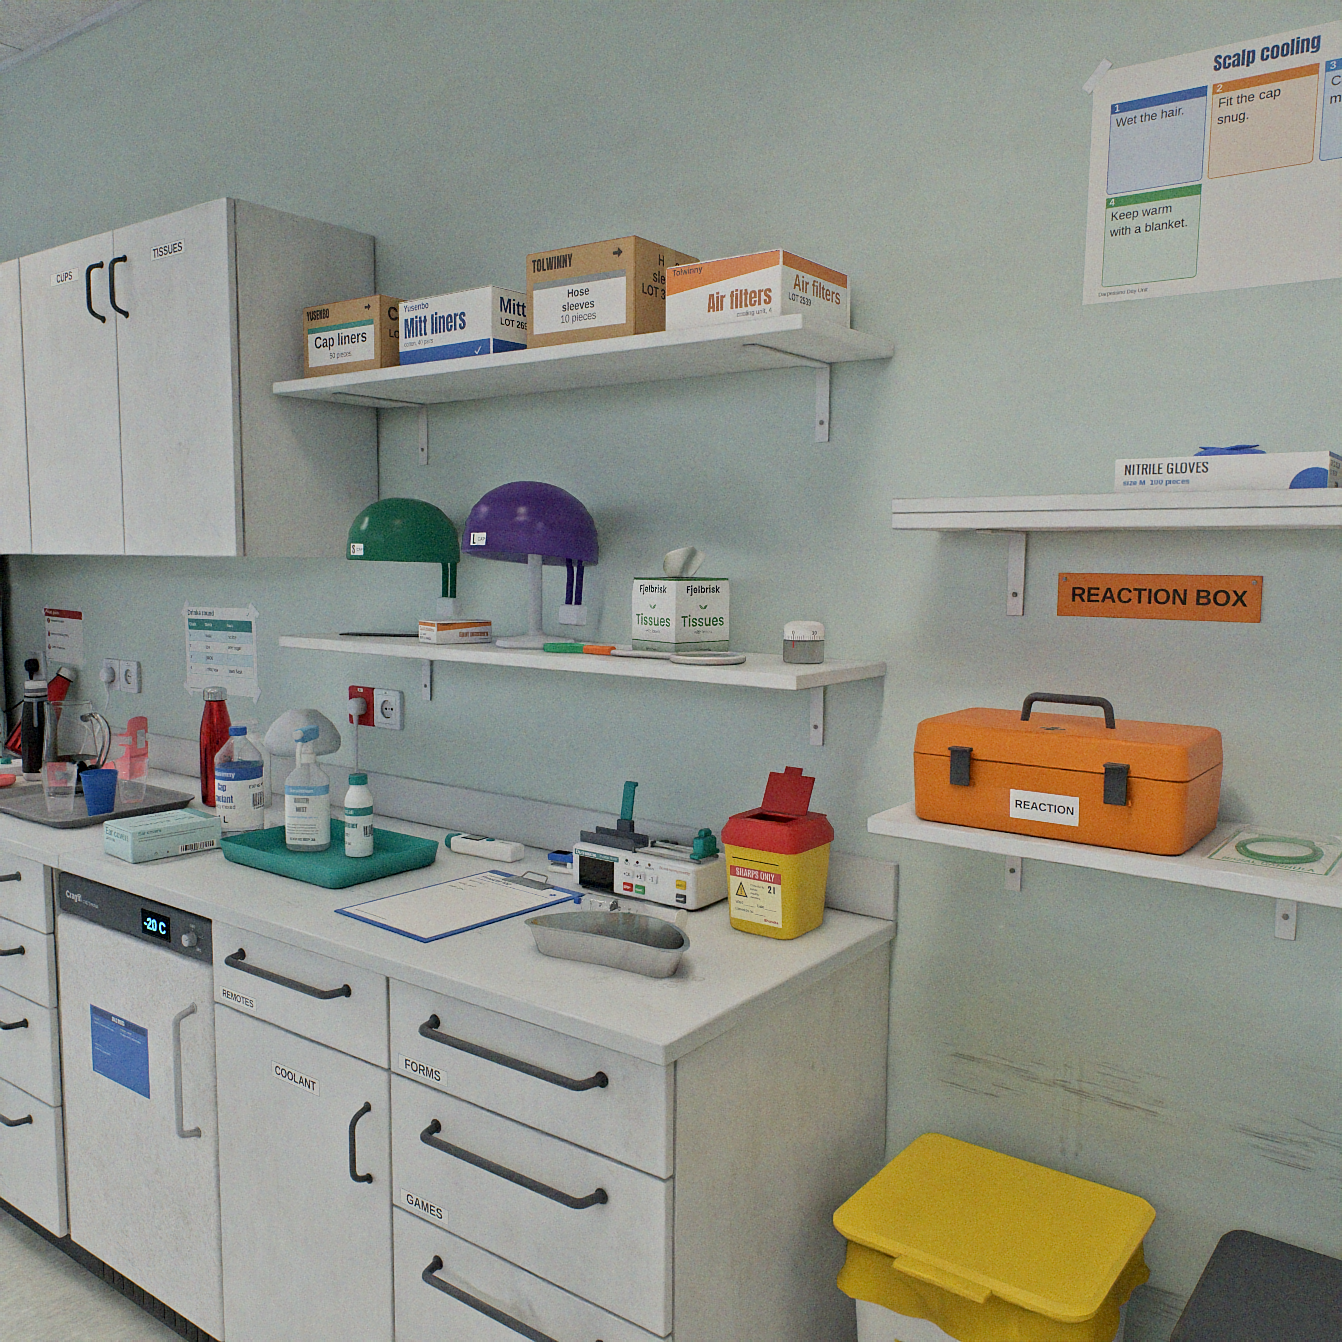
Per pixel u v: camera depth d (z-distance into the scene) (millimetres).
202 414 2286
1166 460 1442
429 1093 1666
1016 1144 1772
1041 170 1645
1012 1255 1464
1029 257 1664
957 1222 1536
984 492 1728
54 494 2647
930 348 1761
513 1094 1565
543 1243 1552
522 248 2225
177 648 3020
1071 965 1702
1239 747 1548
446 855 2230
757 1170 1587
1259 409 1505
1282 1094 1548
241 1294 1991
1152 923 1631
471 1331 1650
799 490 1910
